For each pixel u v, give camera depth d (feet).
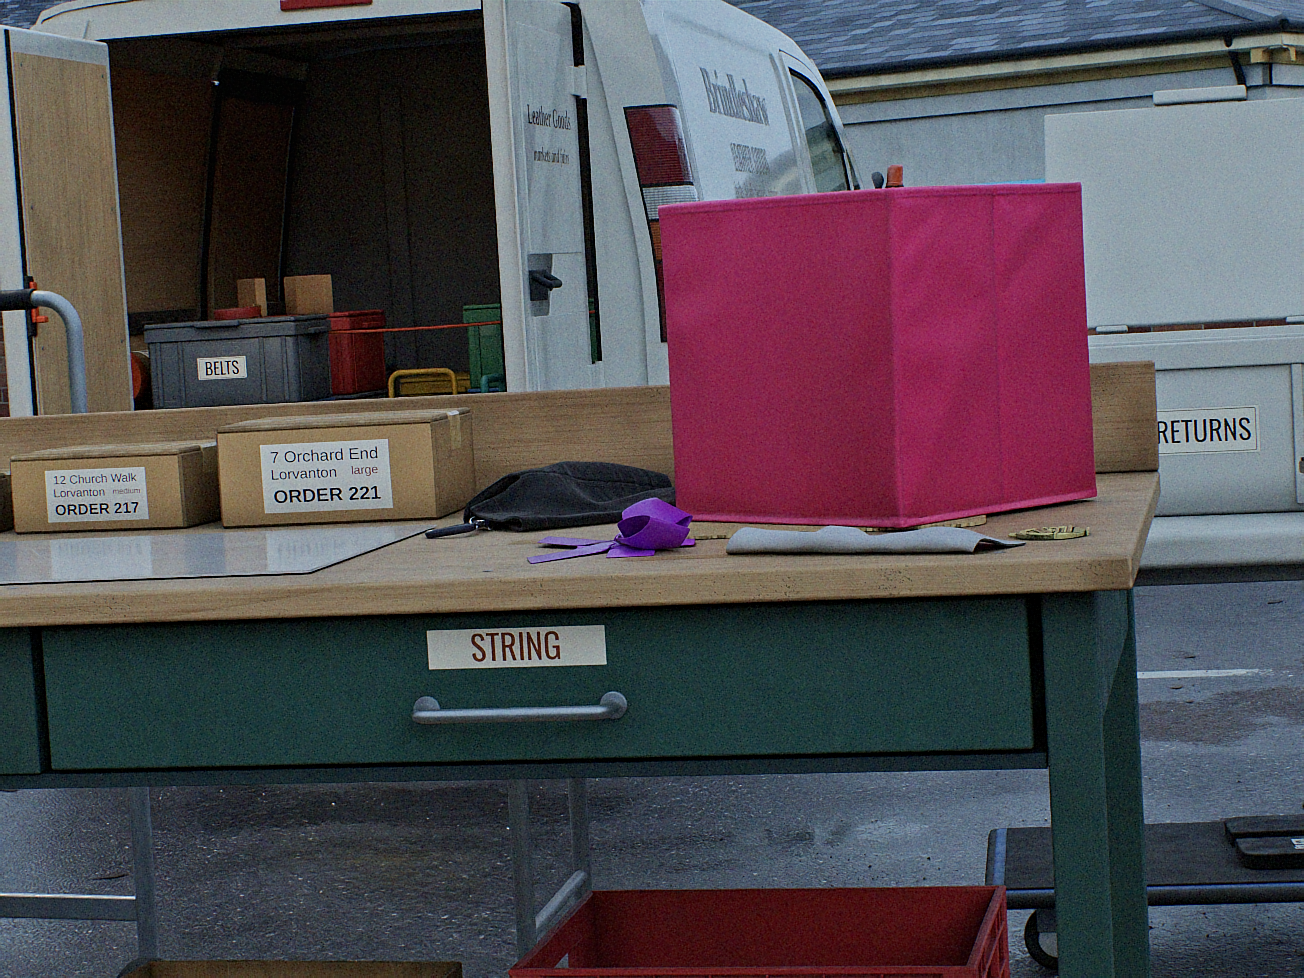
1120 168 11.992
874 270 7.493
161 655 7.278
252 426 8.871
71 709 7.343
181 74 26.371
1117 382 9.024
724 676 6.973
